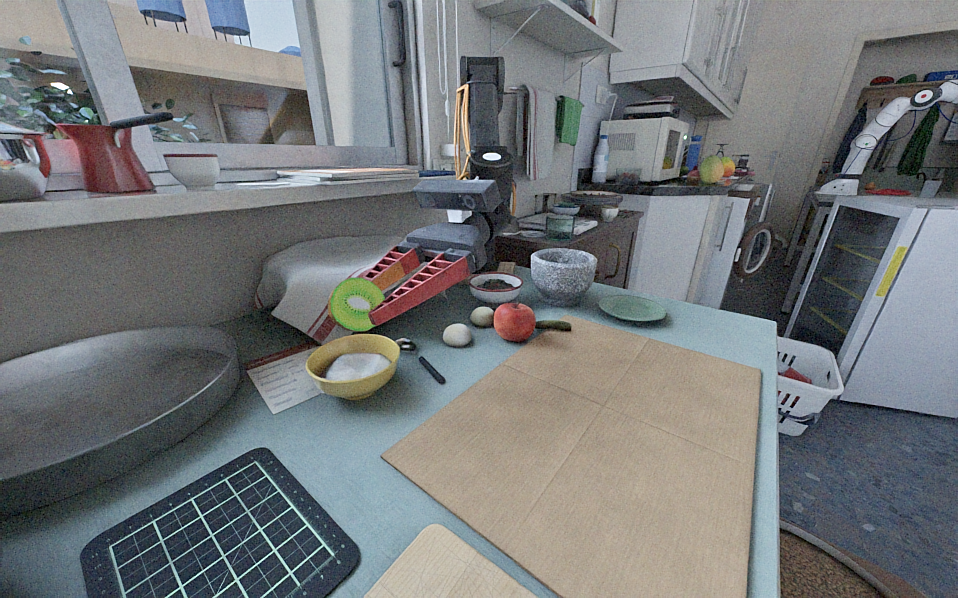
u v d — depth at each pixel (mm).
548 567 254
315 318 525
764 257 2279
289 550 266
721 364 502
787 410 1375
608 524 284
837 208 1677
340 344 472
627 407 415
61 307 504
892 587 498
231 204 526
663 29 1560
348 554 263
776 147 4056
